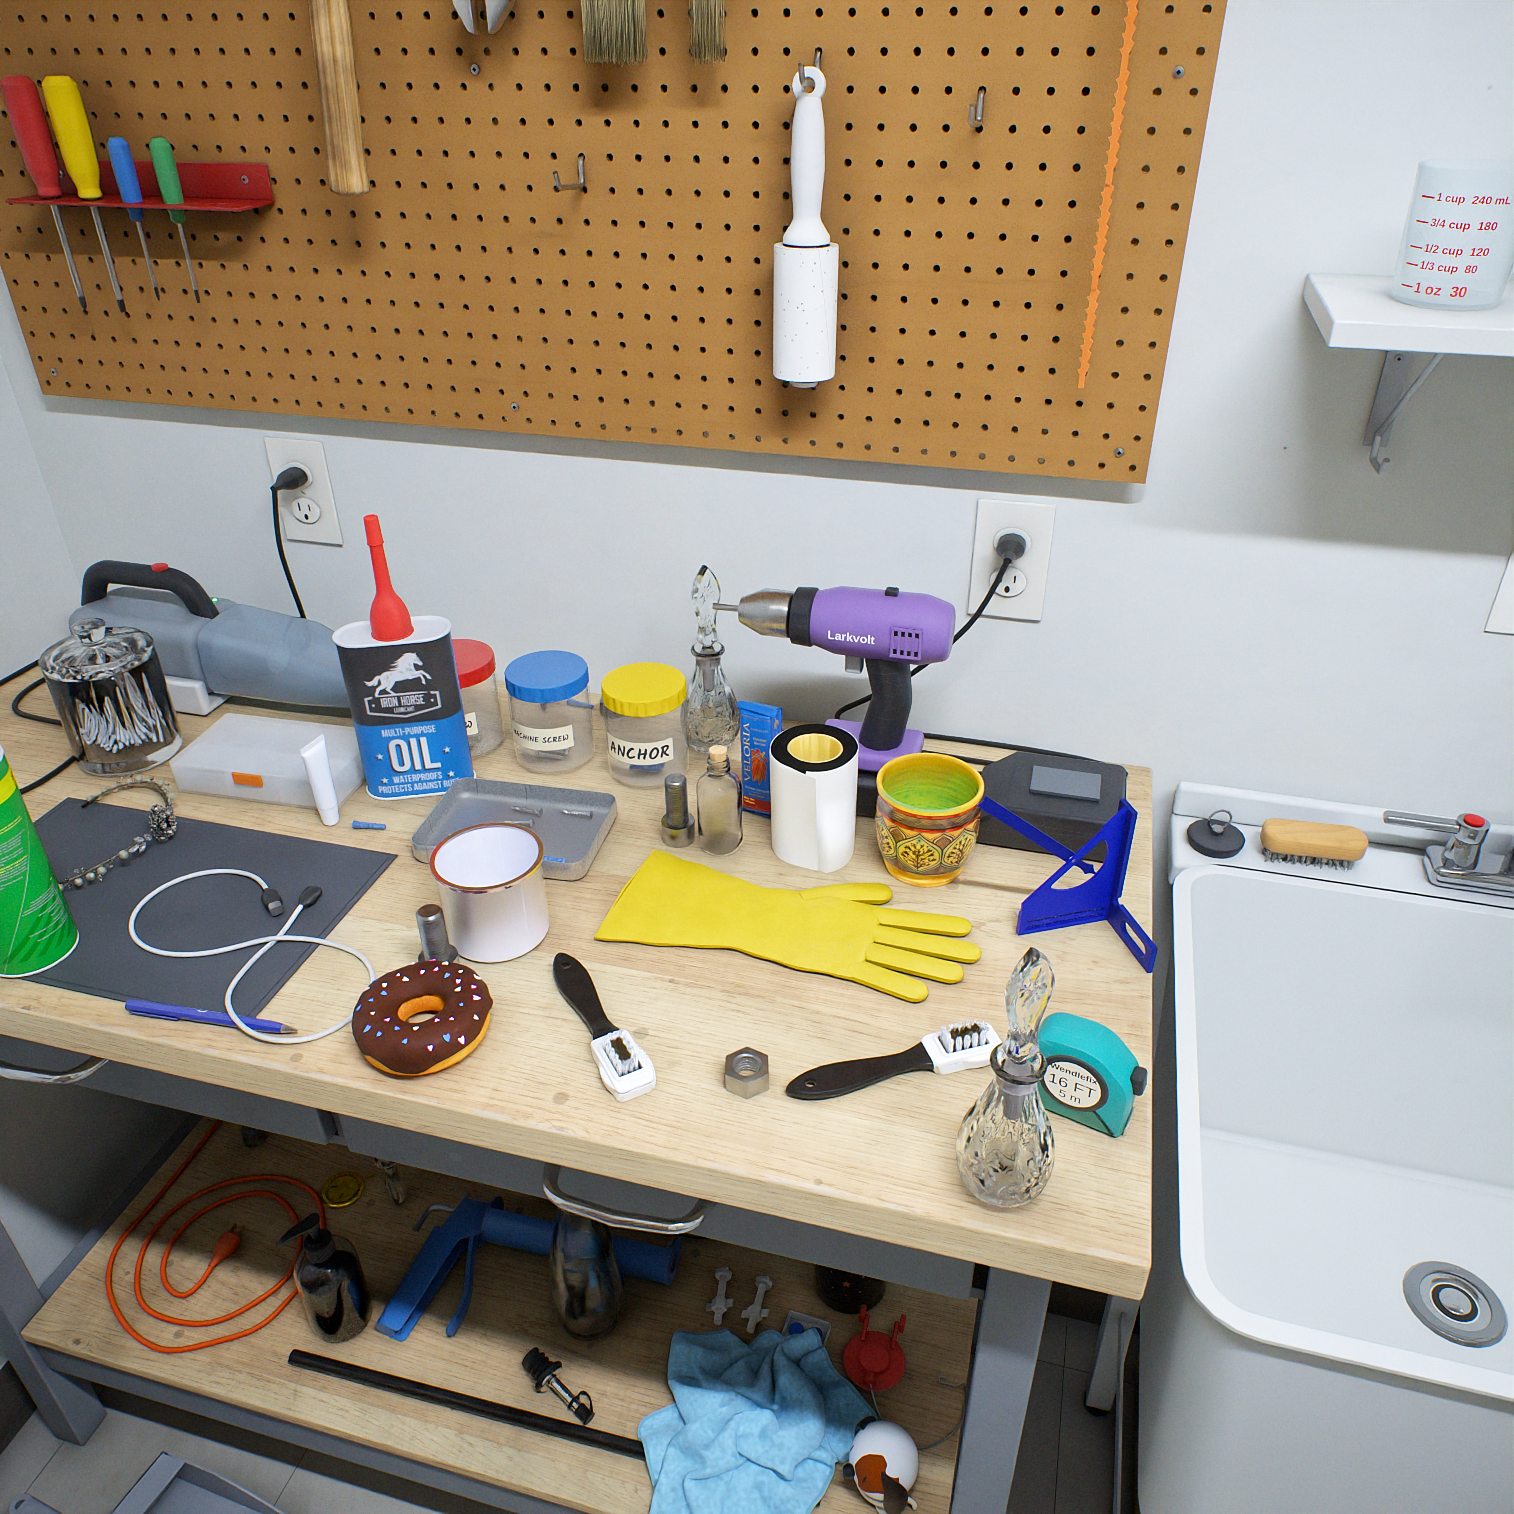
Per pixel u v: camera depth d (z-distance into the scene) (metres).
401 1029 0.831
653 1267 1.395
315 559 1.326
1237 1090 1.206
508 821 1.091
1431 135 0.857
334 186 0.997
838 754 1.010
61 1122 1.533
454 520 1.250
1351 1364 0.716
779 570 1.178
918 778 1.045
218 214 1.117
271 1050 0.865
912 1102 0.819
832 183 0.959
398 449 1.224
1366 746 1.108
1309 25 0.843
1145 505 1.048
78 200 1.104
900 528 1.121
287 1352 1.356
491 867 0.987
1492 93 0.835
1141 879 1.024
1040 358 0.986
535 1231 1.430
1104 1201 0.750
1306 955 1.112
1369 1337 1.049
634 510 1.187
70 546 1.414
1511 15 0.810
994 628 1.148
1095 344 0.969
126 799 1.141
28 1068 0.980
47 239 1.181
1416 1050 1.128
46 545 1.388
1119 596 1.098
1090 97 0.881
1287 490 1.009
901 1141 0.791
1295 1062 1.171
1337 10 0.834
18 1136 1.469
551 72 0.973
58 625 1.421
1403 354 0.930
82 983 0.923
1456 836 1.057
